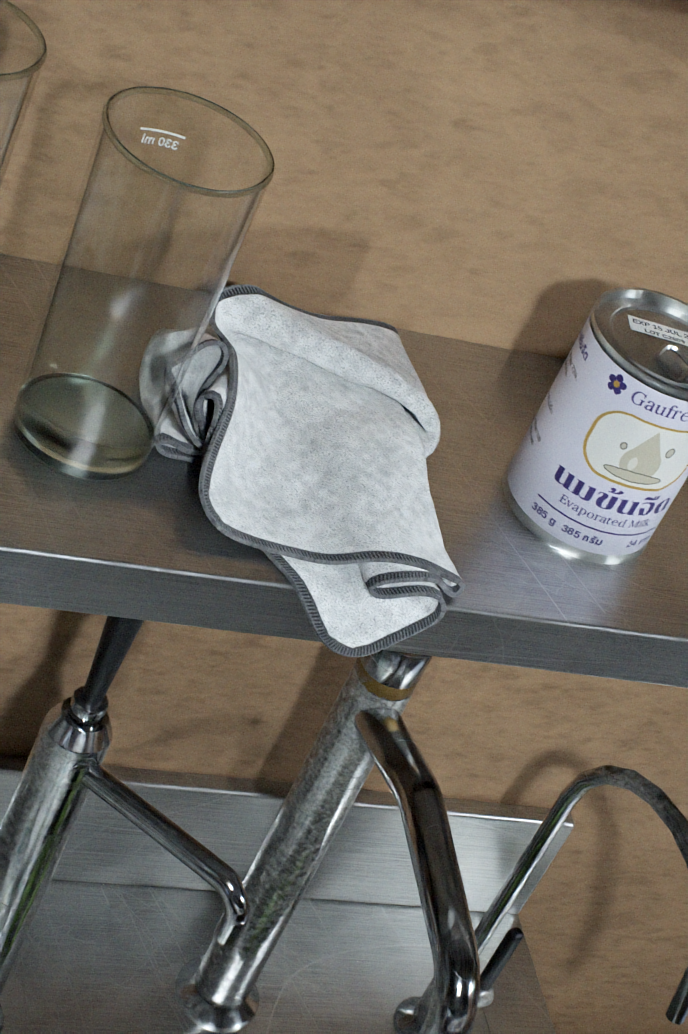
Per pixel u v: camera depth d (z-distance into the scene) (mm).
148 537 882
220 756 1264
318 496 932
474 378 1060
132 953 1267
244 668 1217
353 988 1308
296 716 1253
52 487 883
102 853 1277
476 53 973
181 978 1260
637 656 965
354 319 1025
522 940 1389
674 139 1027
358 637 896
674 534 1022
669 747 1341
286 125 979
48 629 1165
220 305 983
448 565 925
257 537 899
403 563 907
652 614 968
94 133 962
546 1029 1341
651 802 1120
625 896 1439
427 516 938
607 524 968
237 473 919
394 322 1068
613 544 977
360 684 1098
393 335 1033
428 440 990
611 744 1328
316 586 894
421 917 1371
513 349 1095
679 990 1114
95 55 936
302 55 956
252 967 1228
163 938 1284
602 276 1075
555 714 1298
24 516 864
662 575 994
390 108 983
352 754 1120
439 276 1054
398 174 1009
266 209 1007
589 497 960
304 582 893
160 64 945
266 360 987
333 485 934
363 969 1322
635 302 971
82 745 1038
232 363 931
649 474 951
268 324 983
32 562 854
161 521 892
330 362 985
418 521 932
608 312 956
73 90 945
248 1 933
